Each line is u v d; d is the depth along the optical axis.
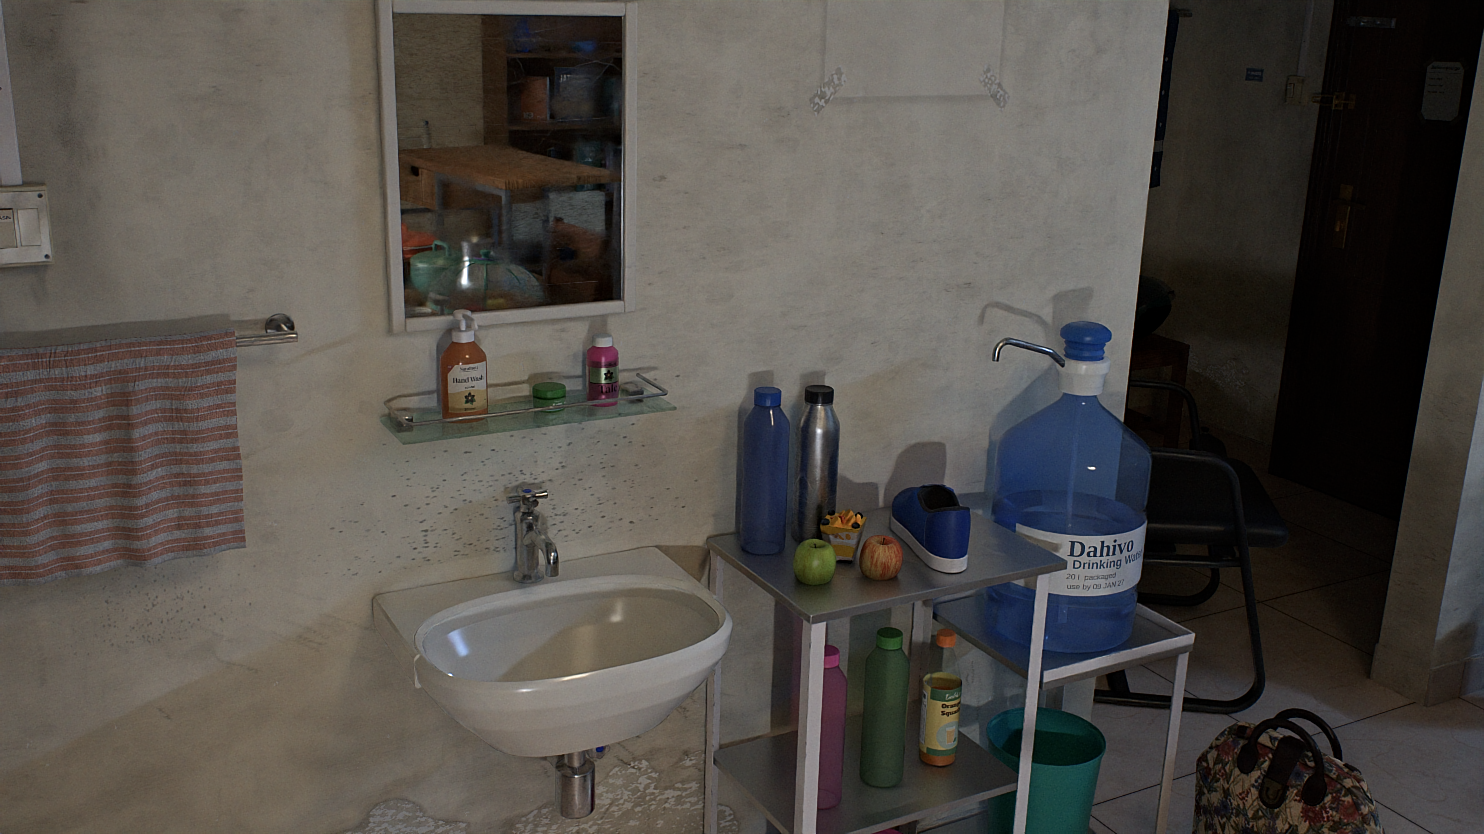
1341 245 4.892
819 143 2.299
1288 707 3.547
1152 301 5.177
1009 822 2.639
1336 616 4.077
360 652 2.151
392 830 2.257
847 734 2.567
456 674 2.068
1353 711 3.536
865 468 2.521
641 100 2.131
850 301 2.410
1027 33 2.438
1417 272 4.658
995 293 2.557
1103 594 2.442
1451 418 3.411
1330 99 4.861
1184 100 5.400
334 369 2.016
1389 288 4.763
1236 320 5.344
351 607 2.124
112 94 1.788
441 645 2.069
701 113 2.184
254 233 1.915
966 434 2.612
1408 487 3.537
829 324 2.402
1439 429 3.443
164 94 1.816
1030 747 2.414
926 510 2.292
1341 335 4.952
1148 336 5.387
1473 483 3.421
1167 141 5.414
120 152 1.810
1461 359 3.371
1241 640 3.908
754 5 2.179
